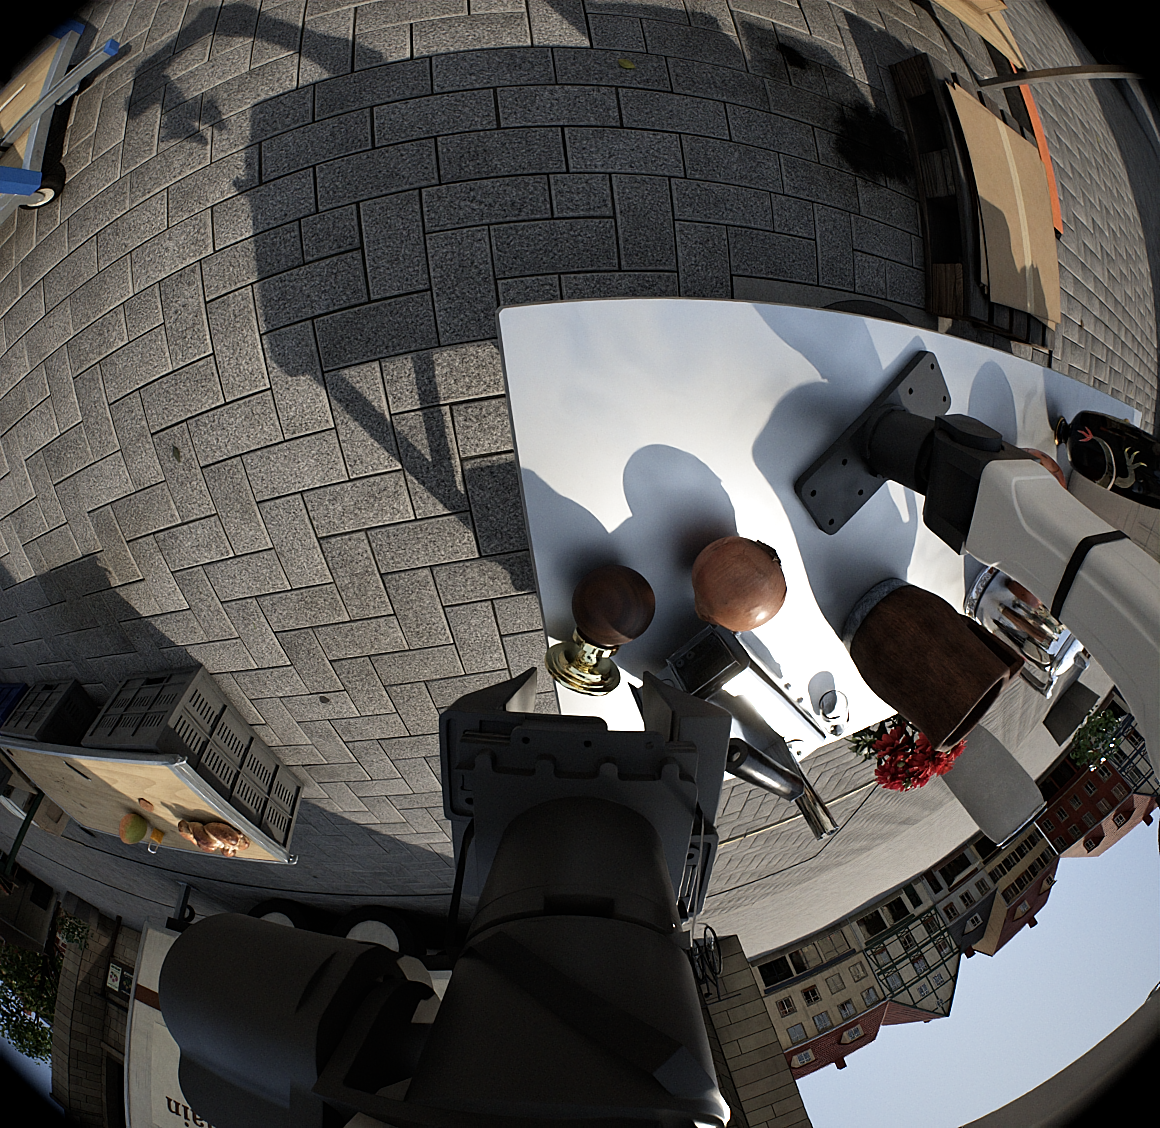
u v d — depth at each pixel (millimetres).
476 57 356
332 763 1156
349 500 769
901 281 682
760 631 398
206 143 315
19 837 534
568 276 633
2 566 562
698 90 435
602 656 309
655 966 58
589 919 70
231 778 862
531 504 293
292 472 715
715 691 307
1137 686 68
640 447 285
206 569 768
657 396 269
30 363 383
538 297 645
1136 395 999
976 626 345
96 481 592
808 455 309
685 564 341
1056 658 314
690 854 145
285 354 603
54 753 558
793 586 377
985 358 281
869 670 370
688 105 458
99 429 542
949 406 293
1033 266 502
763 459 305
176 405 585
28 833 1516
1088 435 279
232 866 1563
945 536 217
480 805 129
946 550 403
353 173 457
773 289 684
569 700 399
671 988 53
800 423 294
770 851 2387
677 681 329
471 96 412
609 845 100
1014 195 394
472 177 509
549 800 128
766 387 275
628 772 132
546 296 646
